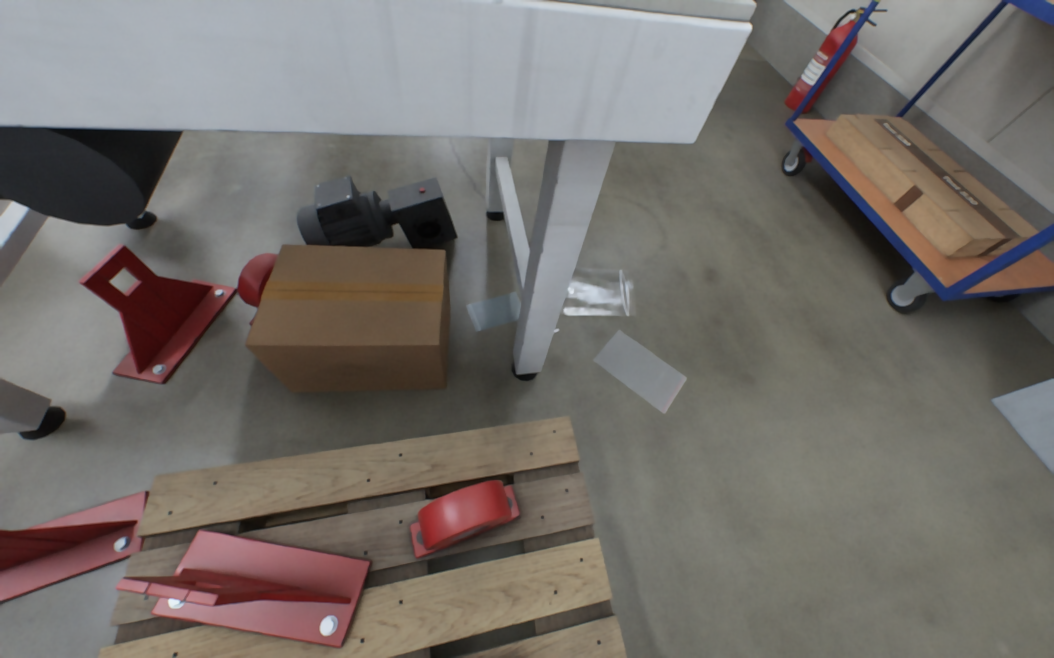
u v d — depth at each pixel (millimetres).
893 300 1448
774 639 832
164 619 622
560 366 1117
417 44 261
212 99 265
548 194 569
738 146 1950
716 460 1032
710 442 1057
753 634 831
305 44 249
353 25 246
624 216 1523
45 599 701
